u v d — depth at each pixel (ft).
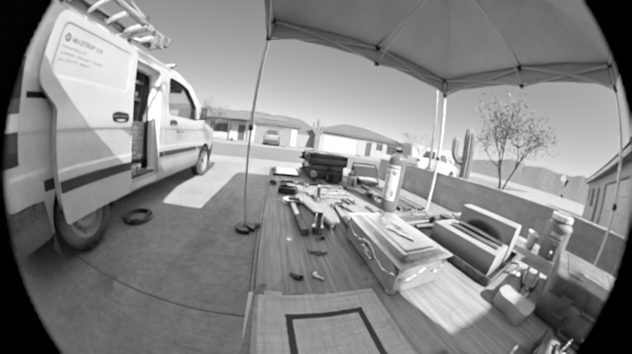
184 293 2.423
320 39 5.031
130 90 2.814
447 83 6.399
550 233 1.550
